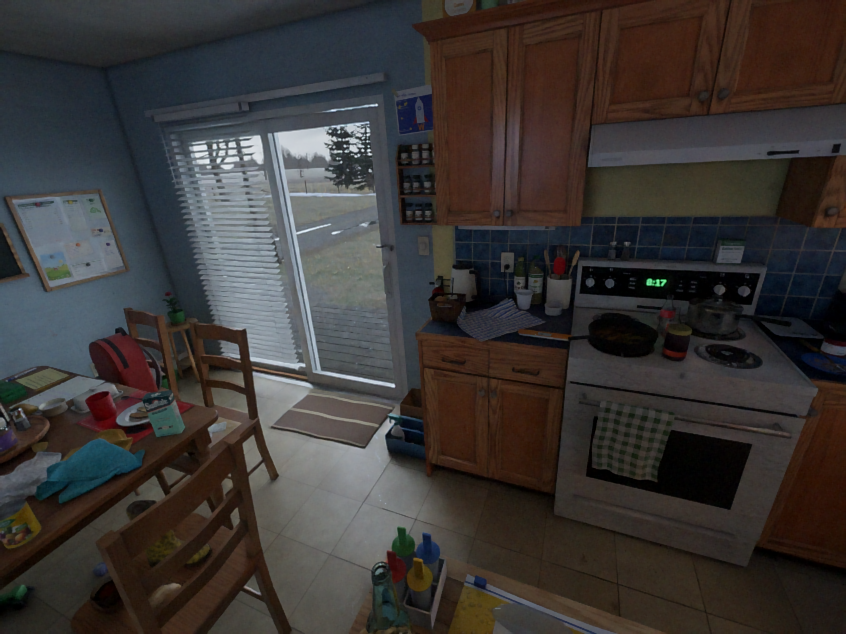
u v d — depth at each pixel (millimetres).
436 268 2322
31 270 2480
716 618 1435
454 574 760
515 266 2124
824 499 1416
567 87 1481
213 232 2874
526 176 1654
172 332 3396
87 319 2792
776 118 1254
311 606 1556
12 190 2364
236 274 2917
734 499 1459
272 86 2291
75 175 2648
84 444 1435
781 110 1268
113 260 2903
